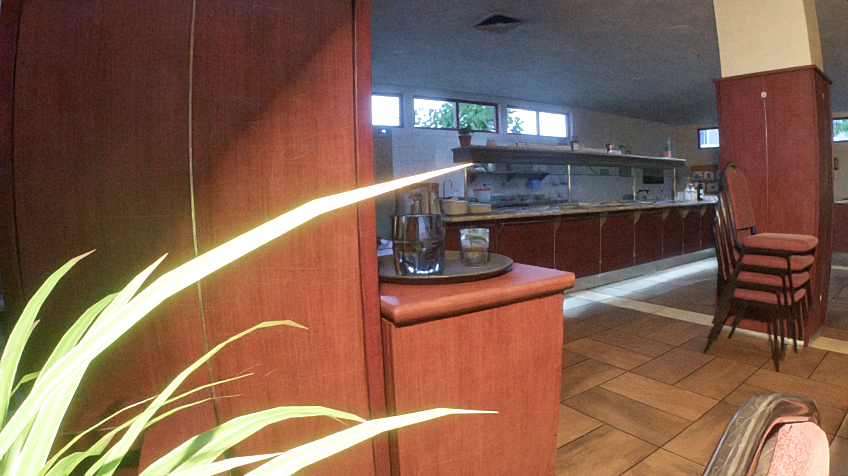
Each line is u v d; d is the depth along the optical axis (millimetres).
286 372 705
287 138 684
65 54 497
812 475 269
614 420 1931
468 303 859
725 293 2473
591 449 1711
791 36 2403
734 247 2526
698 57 4780
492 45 4863
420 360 828
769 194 2657
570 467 1599
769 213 2668
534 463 1019
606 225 4691
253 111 653
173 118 591
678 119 9841
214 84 618
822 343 2454
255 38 643
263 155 667
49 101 493
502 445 957
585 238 4517
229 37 622
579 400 2175
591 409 2065
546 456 1040
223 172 637
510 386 953
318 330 731
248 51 639
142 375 585
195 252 622
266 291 682
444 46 4881
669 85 6506
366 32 730
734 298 2445
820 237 2440
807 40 2311
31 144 485
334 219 734
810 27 2361
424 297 836
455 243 3675
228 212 645
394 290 904
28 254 492
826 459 303
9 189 467
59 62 494
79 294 534
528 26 4233
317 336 730
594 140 9096
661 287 4555
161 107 580
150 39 560
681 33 4141
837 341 2437
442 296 840
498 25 4153
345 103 730
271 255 684
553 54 5178
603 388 2292
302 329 716
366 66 736
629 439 1750
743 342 2707
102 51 526
